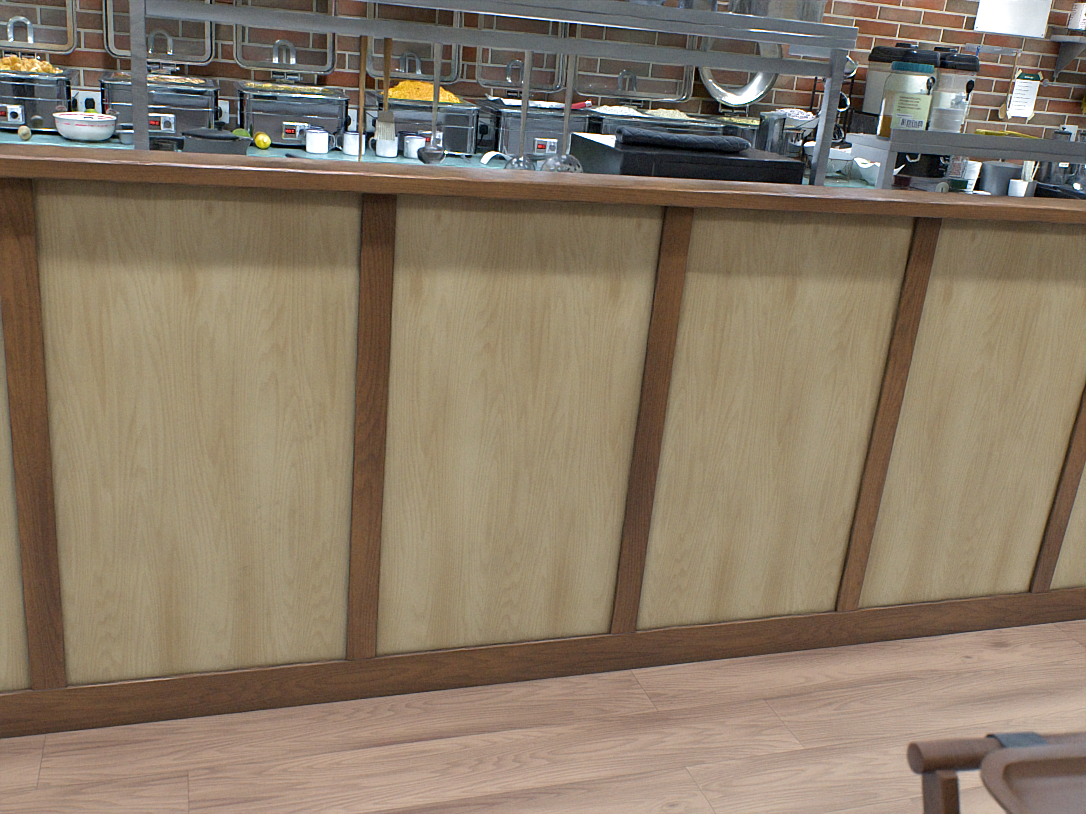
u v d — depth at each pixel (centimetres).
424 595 221.7
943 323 239.3
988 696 247.6
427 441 209.7
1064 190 533.4
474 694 229.6
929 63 475.8
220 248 184.7
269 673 215.3
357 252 192.4
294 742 209.2
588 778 207.2
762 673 247.8
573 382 215.3
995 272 238.9
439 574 221.0
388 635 222.3
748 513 240.7
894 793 211.5
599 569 233.3
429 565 219.6
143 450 192.7
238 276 187.3
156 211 179.4
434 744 212.6
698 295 217.3
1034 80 543.7
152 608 203.8
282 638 214.8
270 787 196.6
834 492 246.4
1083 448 264.9
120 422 189.7
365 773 202.6
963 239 233.1
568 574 231.1
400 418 206.2
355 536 210.6
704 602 245.7
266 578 209.1
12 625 196.4
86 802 188.6
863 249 225.9
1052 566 276.2
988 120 543.7
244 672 213.4
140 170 172.5
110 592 200.1
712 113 495.2
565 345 211.9
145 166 172.5
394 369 202.4
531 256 203.1
